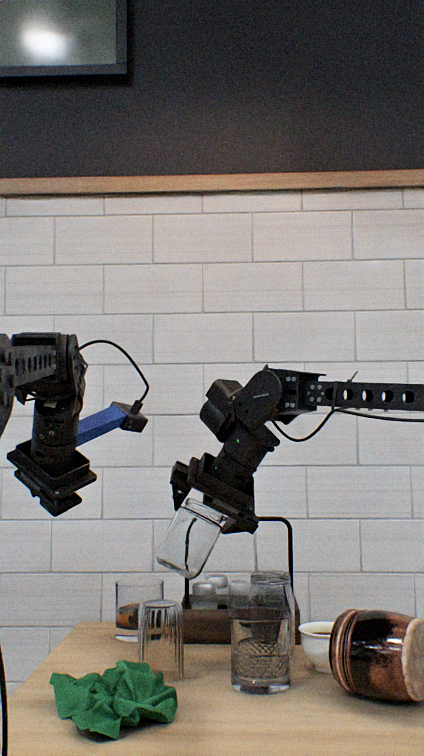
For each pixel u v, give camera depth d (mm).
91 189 1547
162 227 1549
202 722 897
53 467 968
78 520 1505
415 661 932
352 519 1483
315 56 1566
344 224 1533
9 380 533
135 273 1542
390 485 1484
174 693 934
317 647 1072
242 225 1542
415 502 1479
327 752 810
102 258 1548
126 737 855
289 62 1568
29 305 1546
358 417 1498
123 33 1556
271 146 1554
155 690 935
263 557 1482
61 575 1495
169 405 1516
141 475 1506
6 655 1487
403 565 1470
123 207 1556
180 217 1549
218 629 1239
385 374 1503
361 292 1520
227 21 1581
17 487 1514
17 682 1483
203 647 1221
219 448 1504
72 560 1497
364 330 1513
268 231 1539
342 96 1557
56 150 1572
